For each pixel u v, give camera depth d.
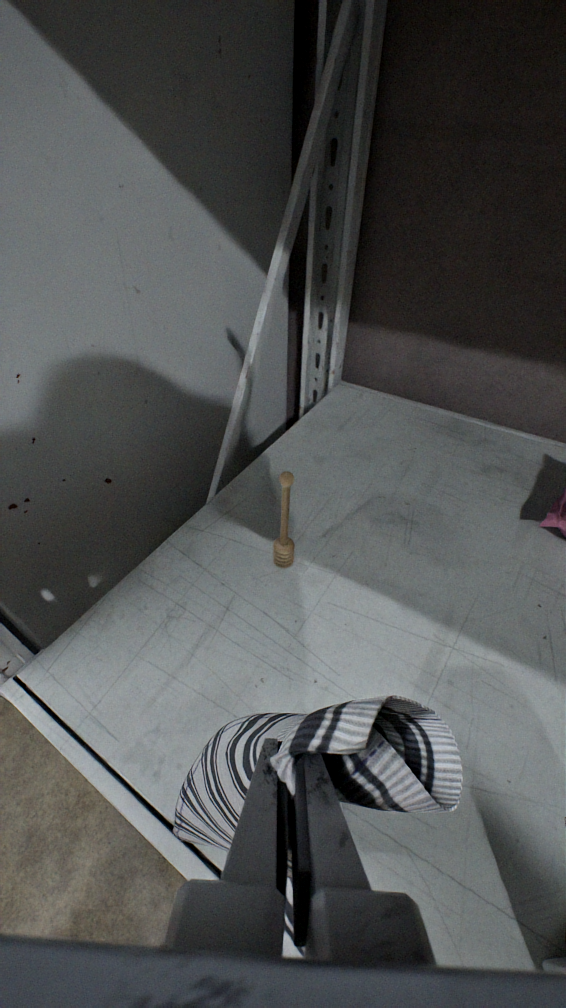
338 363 0.604
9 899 0.681
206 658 0.307
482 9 0.345
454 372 0.552
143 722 0.274
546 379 0.495
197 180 0.372
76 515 0.408
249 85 0.377
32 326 0.300
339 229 0.502
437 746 0.111
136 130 0.307
